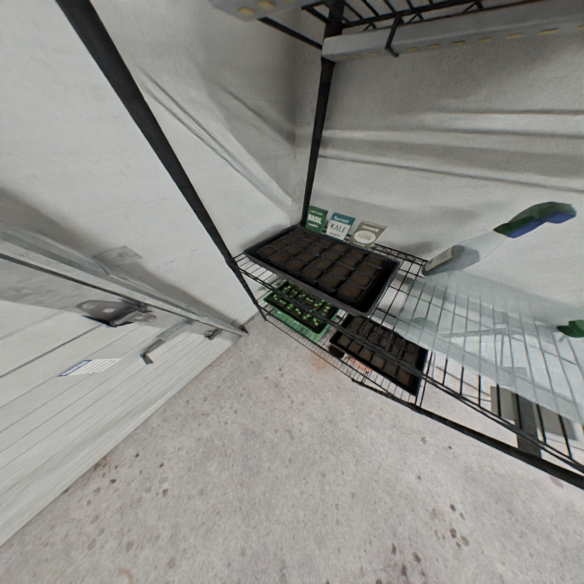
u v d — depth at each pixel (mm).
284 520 672
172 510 681
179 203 328
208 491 718
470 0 188
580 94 200
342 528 662
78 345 315
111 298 302
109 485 722
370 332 671
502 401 396
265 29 253
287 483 740
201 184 335
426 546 639
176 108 239
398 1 220
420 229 429
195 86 238
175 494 710
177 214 339
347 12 248
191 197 253
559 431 301
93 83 180
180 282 471
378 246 548
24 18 139
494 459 812
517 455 302
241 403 943
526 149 250
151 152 250
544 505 716
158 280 411
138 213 288
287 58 301
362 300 352
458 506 708
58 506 680
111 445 758
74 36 157
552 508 711
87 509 677
